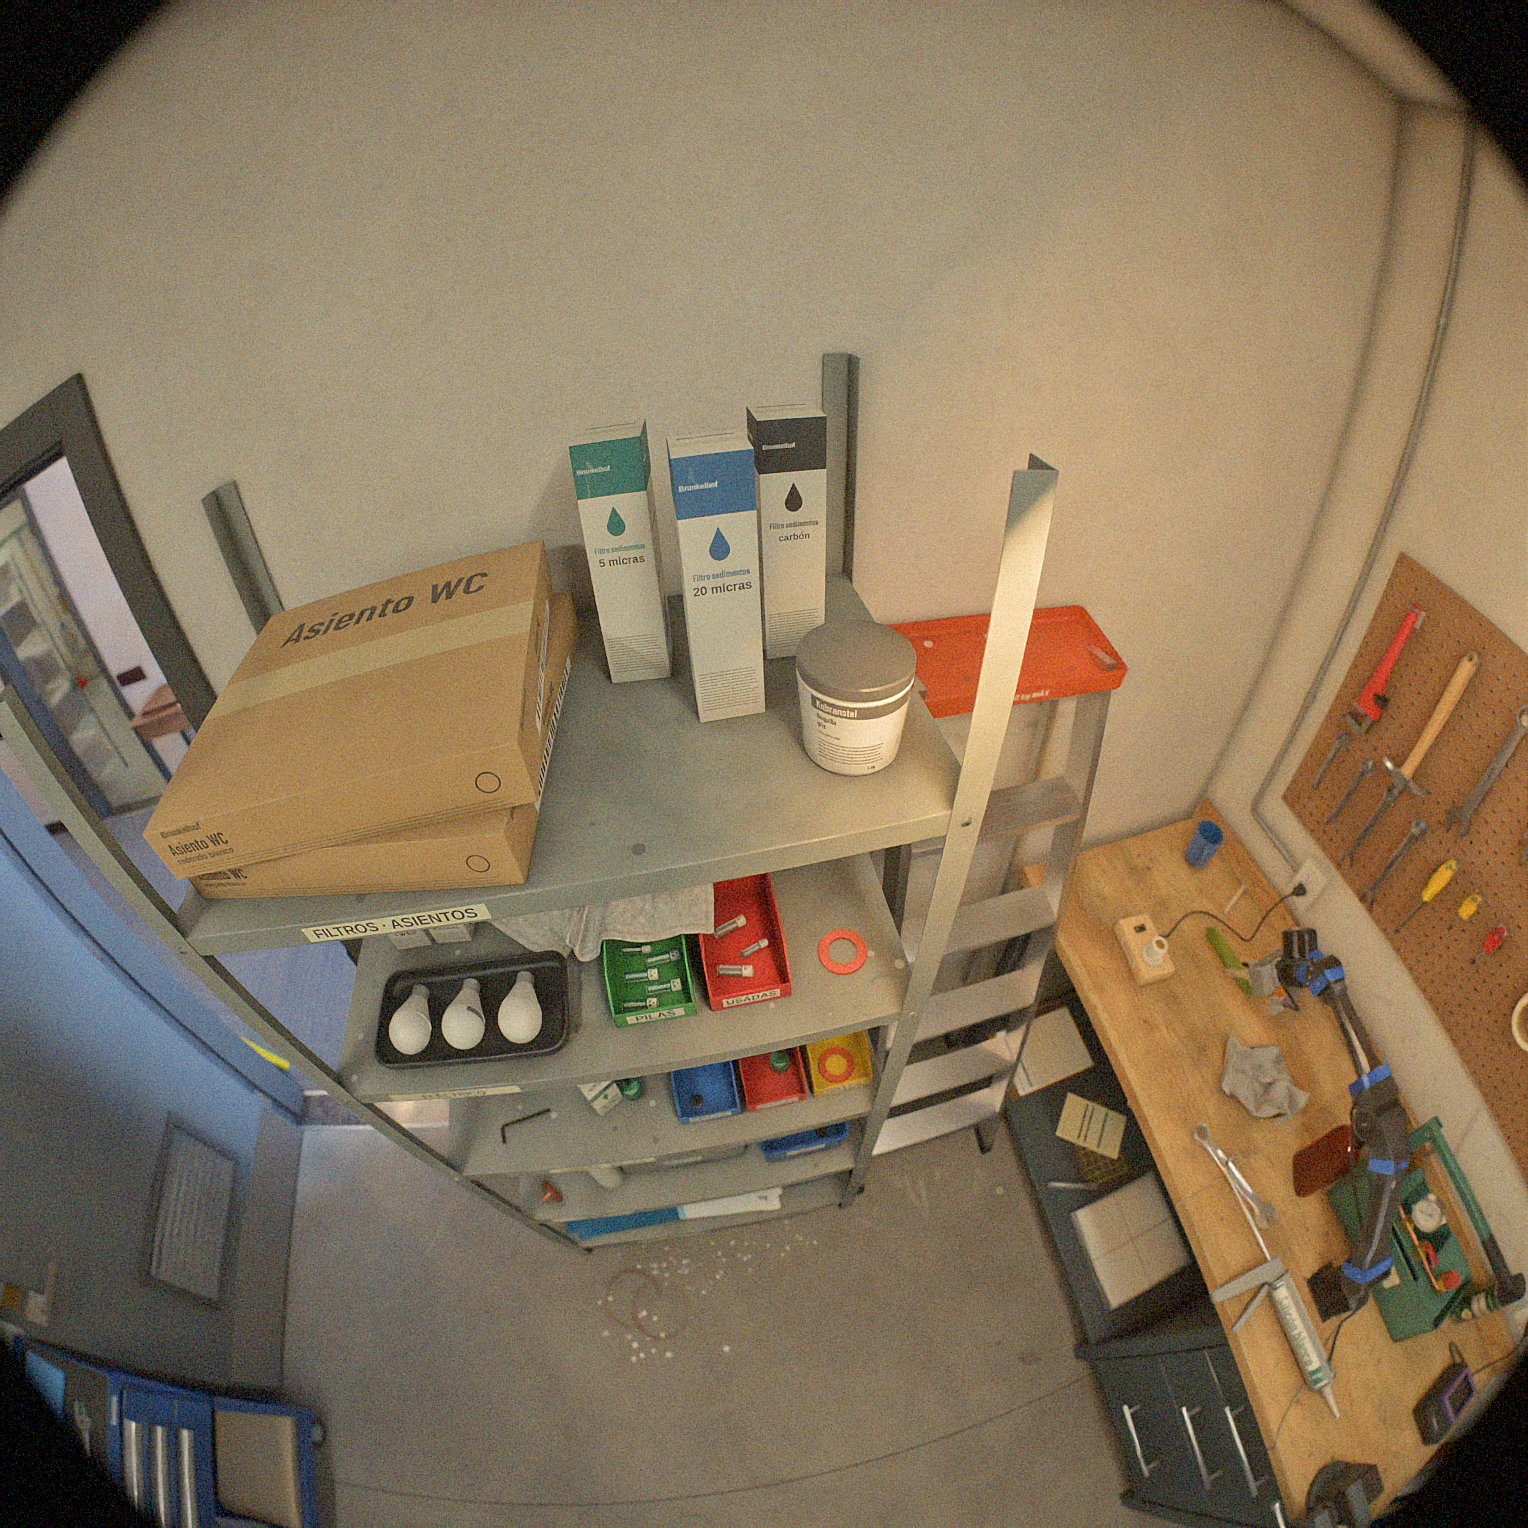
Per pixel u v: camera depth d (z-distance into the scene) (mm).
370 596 662
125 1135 946
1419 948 817
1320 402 802
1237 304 682
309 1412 995
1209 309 688
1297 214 576
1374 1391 490
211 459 559
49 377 389
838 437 754
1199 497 905
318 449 606
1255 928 1256
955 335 693
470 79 399
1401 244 558
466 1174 958
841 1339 1395
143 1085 1069
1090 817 1421
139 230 351
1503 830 625
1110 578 984
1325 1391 520
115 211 319
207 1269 1048
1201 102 478
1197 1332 803
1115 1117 1630
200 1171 1178
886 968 844
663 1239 1618
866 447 775
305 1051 659
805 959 860
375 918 490
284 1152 1595
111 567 576
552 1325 1410
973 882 1472
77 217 293
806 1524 1014
